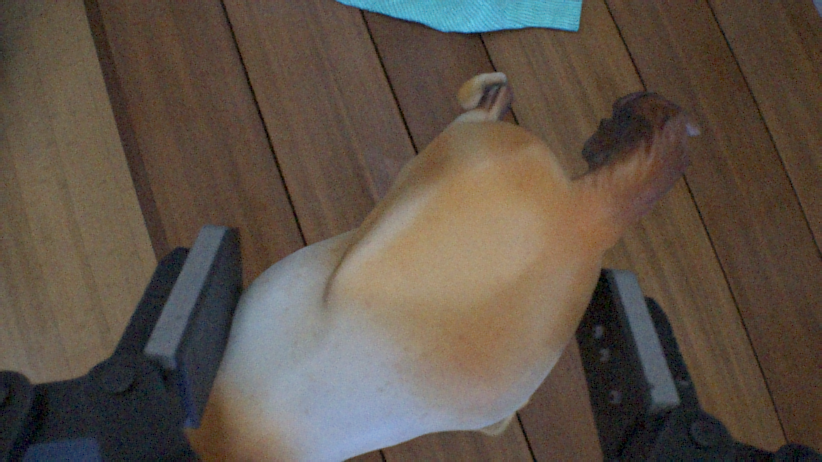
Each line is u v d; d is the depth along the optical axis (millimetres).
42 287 1072
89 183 1105
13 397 85
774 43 418
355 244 115
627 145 130
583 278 116
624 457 109
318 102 394
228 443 119
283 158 387
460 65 402
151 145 384
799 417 379
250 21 400
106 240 1091
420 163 133
